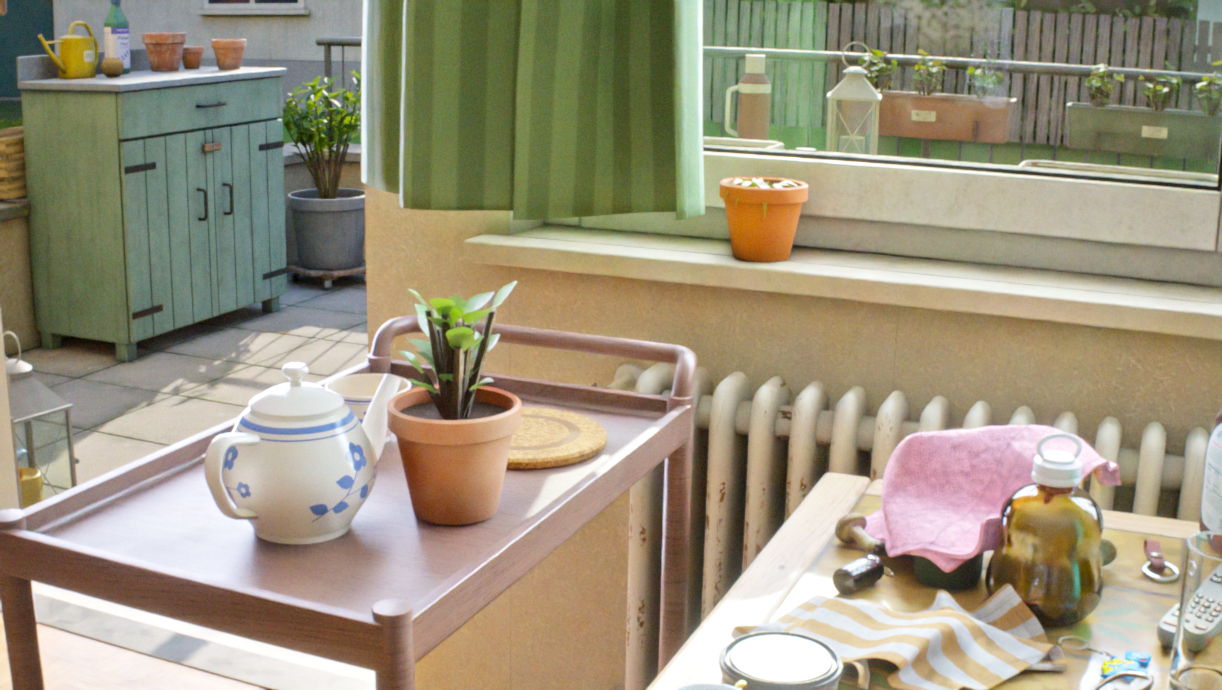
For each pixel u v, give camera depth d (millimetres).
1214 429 1300
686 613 1758
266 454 1152
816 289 1672
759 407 1643
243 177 4836
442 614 1043
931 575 1235
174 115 4456
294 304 5299
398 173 1760
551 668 2009
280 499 1148
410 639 998
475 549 1184
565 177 1575
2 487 2767
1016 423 1541
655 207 1634
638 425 1534
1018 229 1697
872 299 1648
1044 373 1644
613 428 1522
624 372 1854
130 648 2478
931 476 1298
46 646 2475
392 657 993
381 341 1685
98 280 4399
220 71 4798
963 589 1236
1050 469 1141
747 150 1845
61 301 4484
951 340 1681
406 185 1634
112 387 4143
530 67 1534
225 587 1040
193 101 4536
